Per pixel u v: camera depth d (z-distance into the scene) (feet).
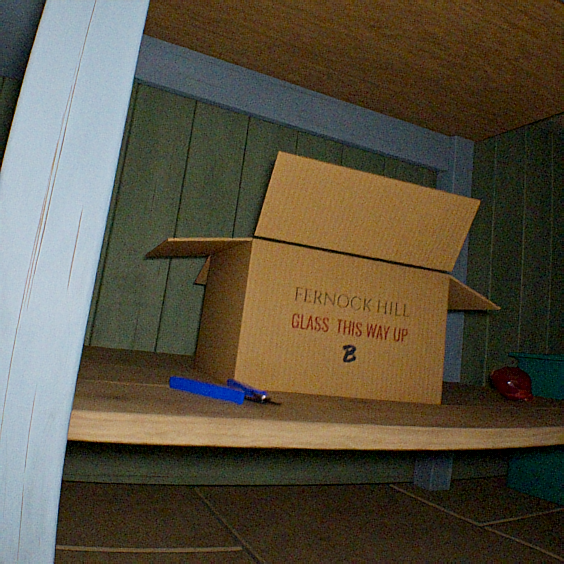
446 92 3.400
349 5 2.630
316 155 3.804
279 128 3.699
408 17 2.661
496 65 2.986
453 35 2.759
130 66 1.018
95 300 3.056
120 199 3.184
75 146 0.958
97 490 2.795
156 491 2.938
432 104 3.596
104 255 3.106
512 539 2.636
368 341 2.014
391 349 2.045
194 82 3.249
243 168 3.554
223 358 1.980
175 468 3.112
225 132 3.522
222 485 3.361
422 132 3.977
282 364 1.880
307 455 3.477
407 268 2.120
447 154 4.057
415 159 3.917
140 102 3.306
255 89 3.421
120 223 3.167
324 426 1.319
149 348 3.154
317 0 2.624
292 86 3.542
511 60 2.905
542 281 4.646
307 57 3.190
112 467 2.966
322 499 3.183
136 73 3.102
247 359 1.837
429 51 2.949
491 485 3.850
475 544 2.538
